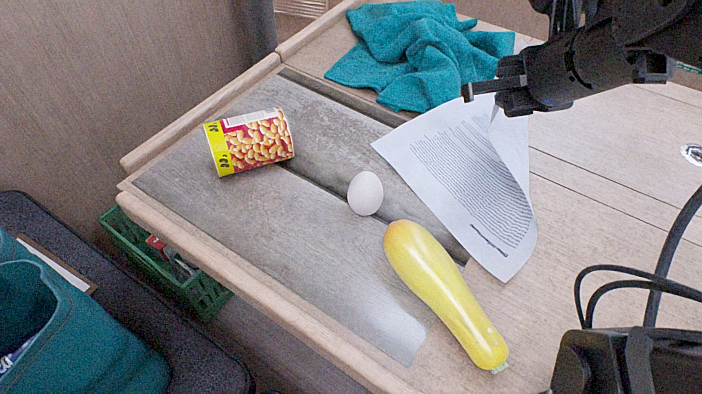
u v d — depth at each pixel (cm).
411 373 41.8
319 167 58.7
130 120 110.7
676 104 69.5
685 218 27.6
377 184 49.5
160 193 55.1
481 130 64.3
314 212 53.8
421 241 44.1
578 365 31.1
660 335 25.5
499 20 180.6
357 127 64.2
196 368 66.6
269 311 44.8
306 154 60.3
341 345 41.6
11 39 80.1
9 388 37.3
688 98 70.6
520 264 46.7
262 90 69.3
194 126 63.4
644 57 28.4
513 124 53.7
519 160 51.0
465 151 61.3
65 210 106.9
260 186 56.3
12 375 36.8
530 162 60.4
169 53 111.3
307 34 77.2
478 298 47.0
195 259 48.8
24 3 79.2
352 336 44.0
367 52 76.5
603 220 54.2
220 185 56.2
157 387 60.9
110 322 48.4
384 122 65.0
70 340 41.6
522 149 53.2
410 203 55.1
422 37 66.4
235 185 56.3
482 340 40.2
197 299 107.5
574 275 49.1
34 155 93.8
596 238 52.4
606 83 31.5
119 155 112.9
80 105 97.4
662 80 28.7
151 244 123.2
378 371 40.1
